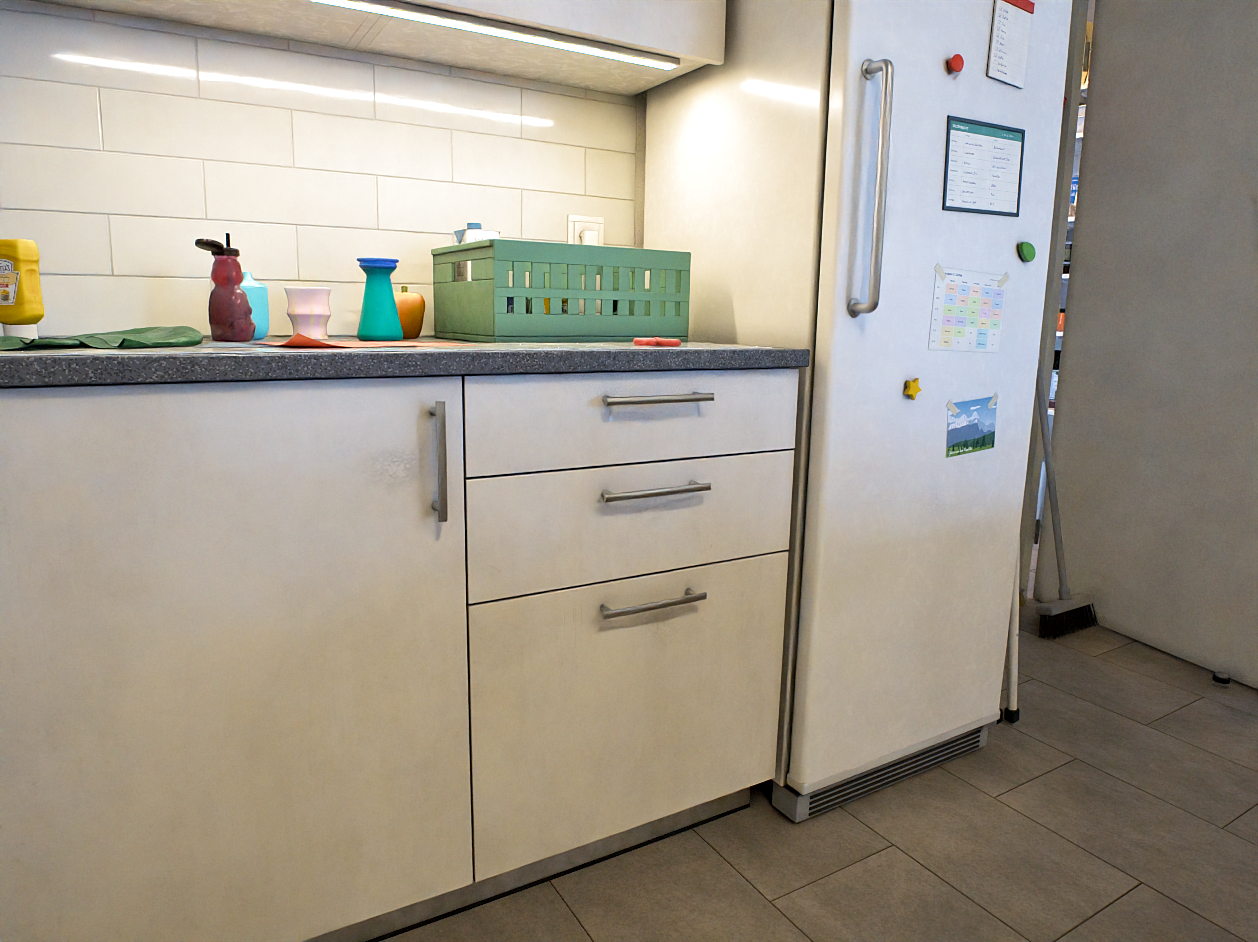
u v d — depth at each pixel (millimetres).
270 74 1414
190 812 988
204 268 1413
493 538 1138
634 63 1535
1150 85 2306
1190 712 1999
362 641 1066
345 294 1543
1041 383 2509
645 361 1195
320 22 1331
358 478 1028
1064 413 2652
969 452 1568
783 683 1511
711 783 1434
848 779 1580
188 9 1270
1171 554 2323
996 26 1406
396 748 1115
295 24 1341
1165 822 1549
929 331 1453
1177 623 2314
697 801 1424
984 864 1428
